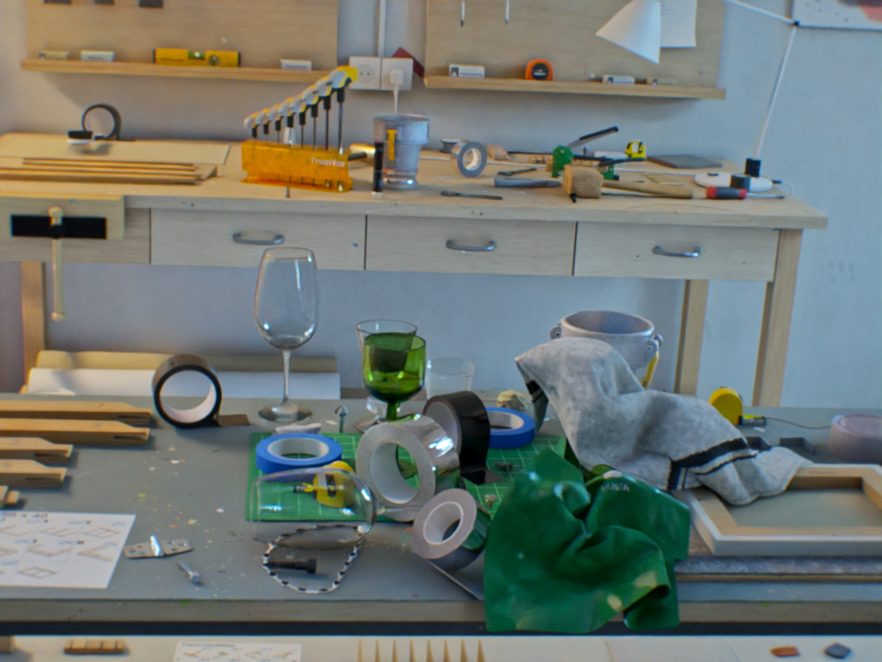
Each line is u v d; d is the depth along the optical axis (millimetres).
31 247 3093
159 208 3053
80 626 1520
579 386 1751
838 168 4013
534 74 3764
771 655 2199
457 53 3786
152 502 1715
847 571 1608
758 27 3873
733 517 1736
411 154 3230
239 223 3120
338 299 3987
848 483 1846
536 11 3773
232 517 1685
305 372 3783
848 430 1982
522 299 4038
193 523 1663
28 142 3608
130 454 1862
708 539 1653
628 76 3816
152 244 3116
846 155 4004
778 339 3320
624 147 3936
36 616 1471
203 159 3498
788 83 3927
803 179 4012
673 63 3849
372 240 3160
